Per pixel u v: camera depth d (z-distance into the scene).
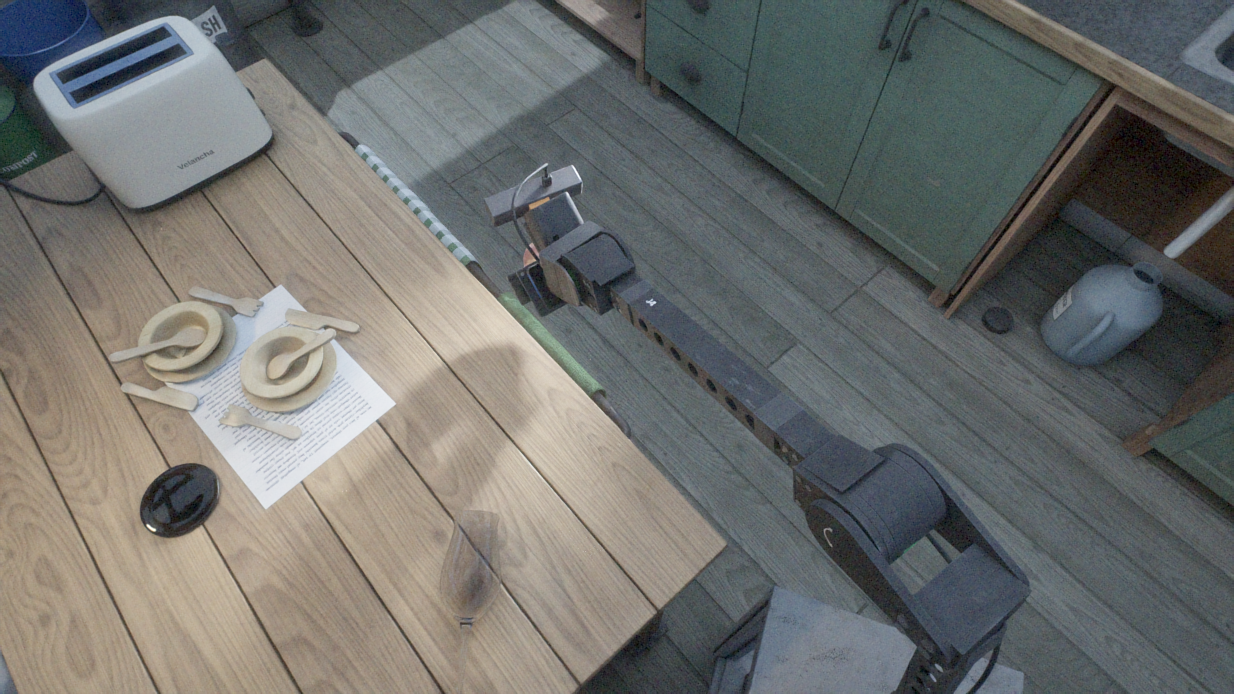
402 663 0.793
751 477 1.794
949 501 0.475
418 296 1.044
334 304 1.038
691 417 1.879
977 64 1.478
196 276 1.065
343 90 2.533
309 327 1.011
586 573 0.842
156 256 1.084
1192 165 1.821
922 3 1.487
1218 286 1.953
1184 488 1.774
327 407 0.953
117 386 0.971
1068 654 1.582
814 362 1.961
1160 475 1.791
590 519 0.874
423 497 0.890
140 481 0.902
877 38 1.627
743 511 1.750
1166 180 1.892
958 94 1.554
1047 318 1.975
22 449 0.925
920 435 1.850
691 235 2.191
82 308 1.037
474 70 2.584
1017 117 1.480
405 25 2.717
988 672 0.540
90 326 1.021
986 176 1.625
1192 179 1.841
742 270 2.122
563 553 0.854
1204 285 1.993
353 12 2.759
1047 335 1.968
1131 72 1.237
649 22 2.238
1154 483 1.781
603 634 0.807
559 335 2.010
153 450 0.924
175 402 0.950
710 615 1.627
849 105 1.813
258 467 0.910
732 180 2.306
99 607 0.825
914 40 1.553
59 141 2.410
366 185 1.156
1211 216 1.520
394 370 0.982
